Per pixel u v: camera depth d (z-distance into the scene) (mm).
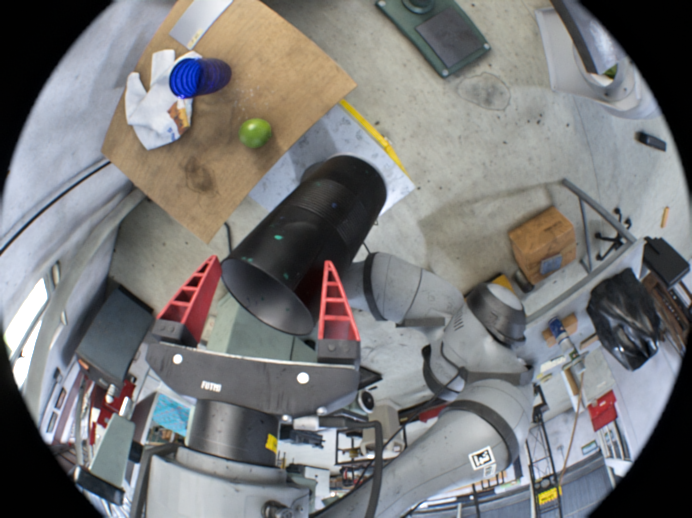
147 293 2023
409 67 1011
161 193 594
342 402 138
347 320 166
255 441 105
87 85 379
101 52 328
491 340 326
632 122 884
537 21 700
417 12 773
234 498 68
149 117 432
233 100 464
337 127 644
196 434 98
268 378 131
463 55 892
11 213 305
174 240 1653
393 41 930
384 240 1648
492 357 311
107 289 2031
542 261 1365
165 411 1957
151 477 67
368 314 2084
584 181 1275
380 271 431
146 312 2060
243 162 557
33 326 706
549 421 5693
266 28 366
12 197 286
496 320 319
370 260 448
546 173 1289
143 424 1346
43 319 539
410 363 2579
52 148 395
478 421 208
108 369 1459
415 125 1202
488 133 1189
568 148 1157
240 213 1532
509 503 4354
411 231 1603
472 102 1093
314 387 130
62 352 1239
